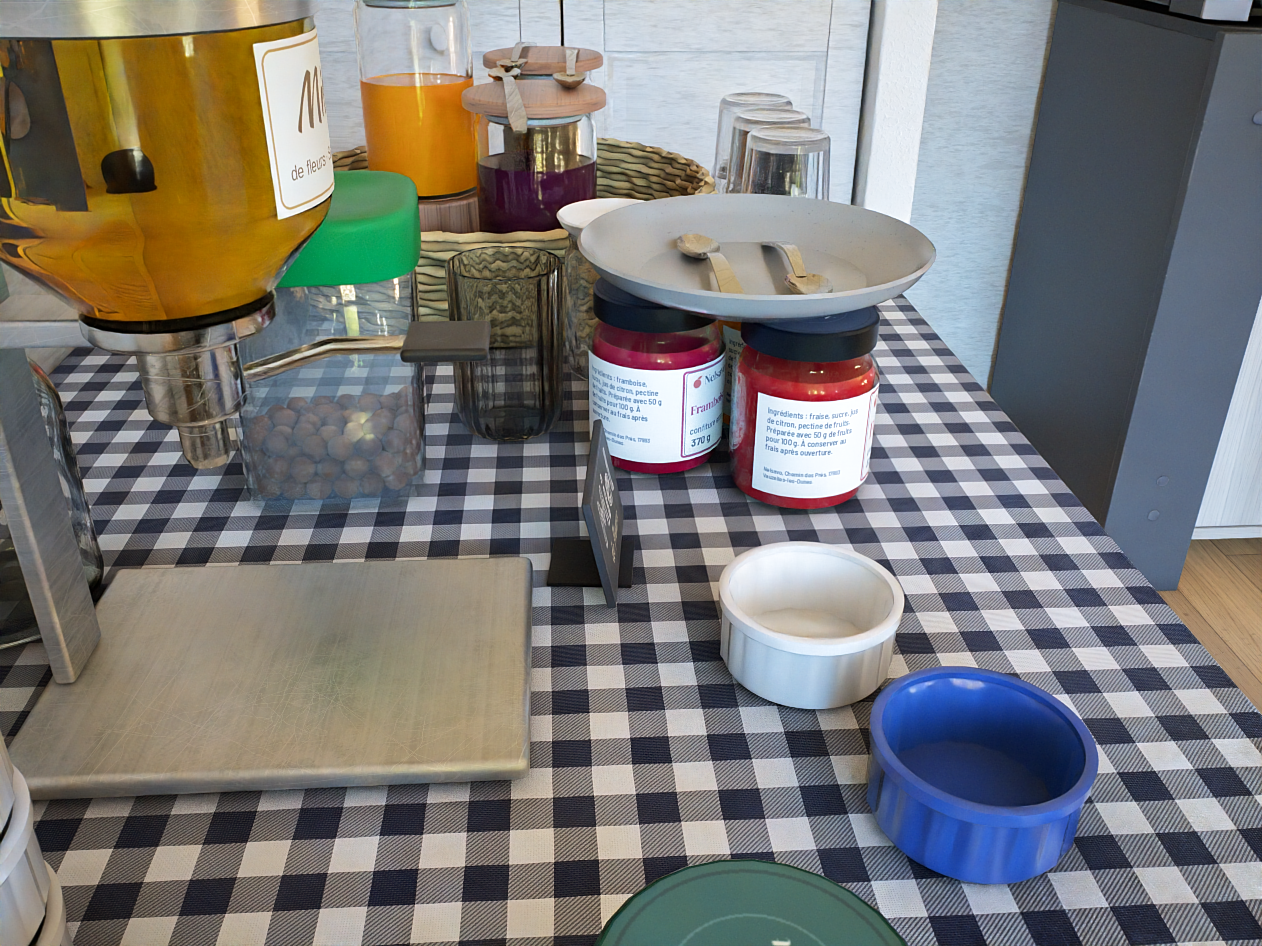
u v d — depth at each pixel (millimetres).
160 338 355
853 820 395
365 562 514
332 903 361
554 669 468
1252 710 449
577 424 676
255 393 713
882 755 371
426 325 401
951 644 486
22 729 413
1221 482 1776
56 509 423
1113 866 377
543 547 553
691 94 1314
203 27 300
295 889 366
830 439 560
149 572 505
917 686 409
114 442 650
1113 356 1753
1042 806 350
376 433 579
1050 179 1957
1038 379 2028
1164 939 351
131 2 288
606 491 526
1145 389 1659
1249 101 1466
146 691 432
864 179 1345
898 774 364
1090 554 551
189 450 400
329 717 420
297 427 583
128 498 593
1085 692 458
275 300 389
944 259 2151
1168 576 1827
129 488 602
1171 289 1585
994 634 492
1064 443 1930
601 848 383
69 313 374
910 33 1259
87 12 286
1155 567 1816
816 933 233
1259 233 1554
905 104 1296
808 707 442
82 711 422
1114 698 454
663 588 522
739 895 242
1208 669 472
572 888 367
